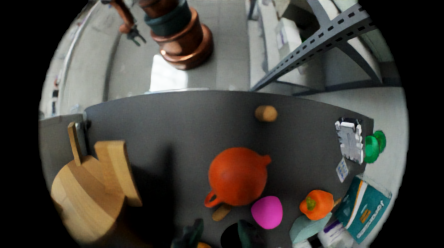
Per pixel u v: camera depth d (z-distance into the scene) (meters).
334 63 0.379
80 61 0.351
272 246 0.251
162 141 0.194
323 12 0.082
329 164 0.198
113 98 1.054
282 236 0.240
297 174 0.201
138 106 0.184
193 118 0.187
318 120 0.183
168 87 1.041
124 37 0.903
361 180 0.164
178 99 0.182
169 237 0.246
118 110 0.186
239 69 1.009
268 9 0.432
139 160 0.202
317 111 0.181
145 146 0.196
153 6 0.267
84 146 0.186
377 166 0.132
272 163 0.197
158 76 1.022
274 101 0.181
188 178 0.204
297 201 0.214
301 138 0.190
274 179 0.203
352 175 0.207
